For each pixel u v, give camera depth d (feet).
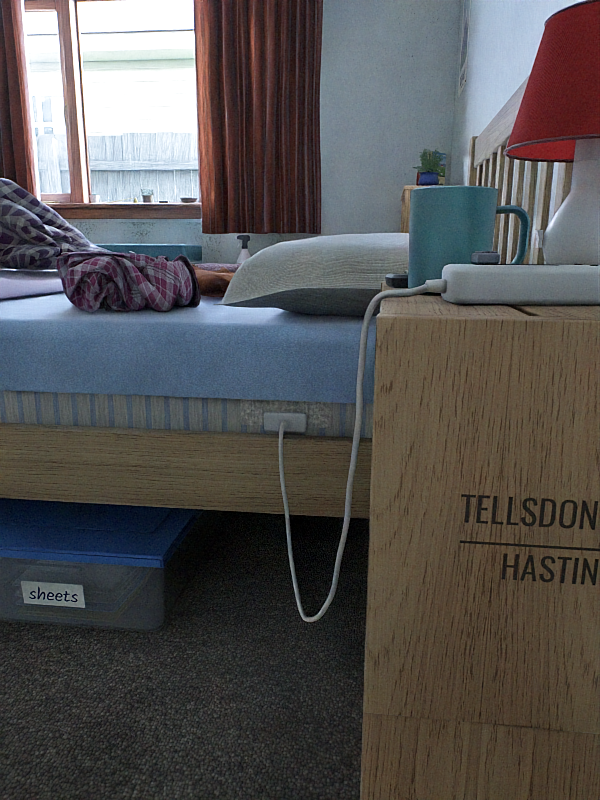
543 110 1.983
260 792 2.525
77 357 3.115
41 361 3.144
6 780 2.572
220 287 4.828
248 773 2.616
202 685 3.139
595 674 1.473
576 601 1.435
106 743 2.767
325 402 3.084
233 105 11.236
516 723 1.528
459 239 1.839
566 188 3.377
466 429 1.370
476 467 1.388
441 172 10.260
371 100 11.392
